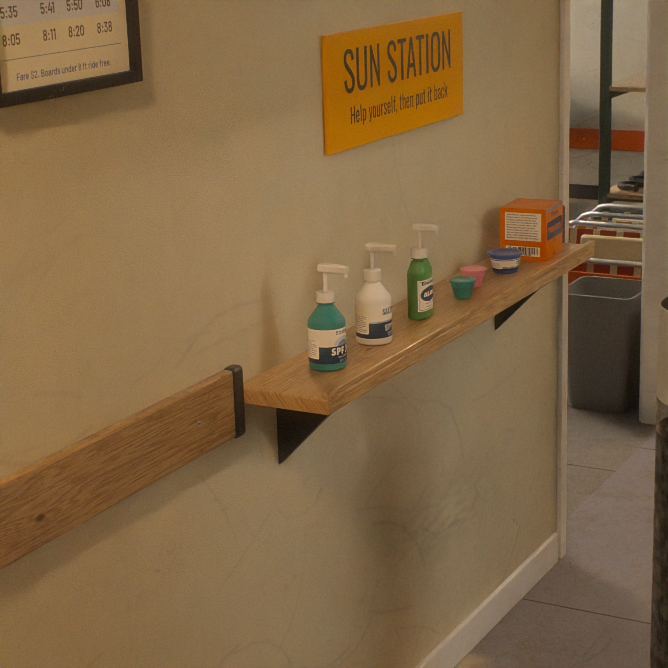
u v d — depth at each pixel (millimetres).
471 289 3241
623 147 9069
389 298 2918
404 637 3442
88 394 2349
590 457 5018
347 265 3032
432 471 3483
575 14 9034
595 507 4607
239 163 2653
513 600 3969
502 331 3759
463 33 3392
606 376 5405
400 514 3359
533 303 3920
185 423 2549
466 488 3663
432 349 2962
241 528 2782
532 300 3912
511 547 3958
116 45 2305
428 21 3208
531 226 3548
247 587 2821
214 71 2558
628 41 8922
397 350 2849
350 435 3116
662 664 3207
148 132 2415
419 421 3396
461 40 3358
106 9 2276
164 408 2491
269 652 2916
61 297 2269
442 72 3291
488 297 3254
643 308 5220
